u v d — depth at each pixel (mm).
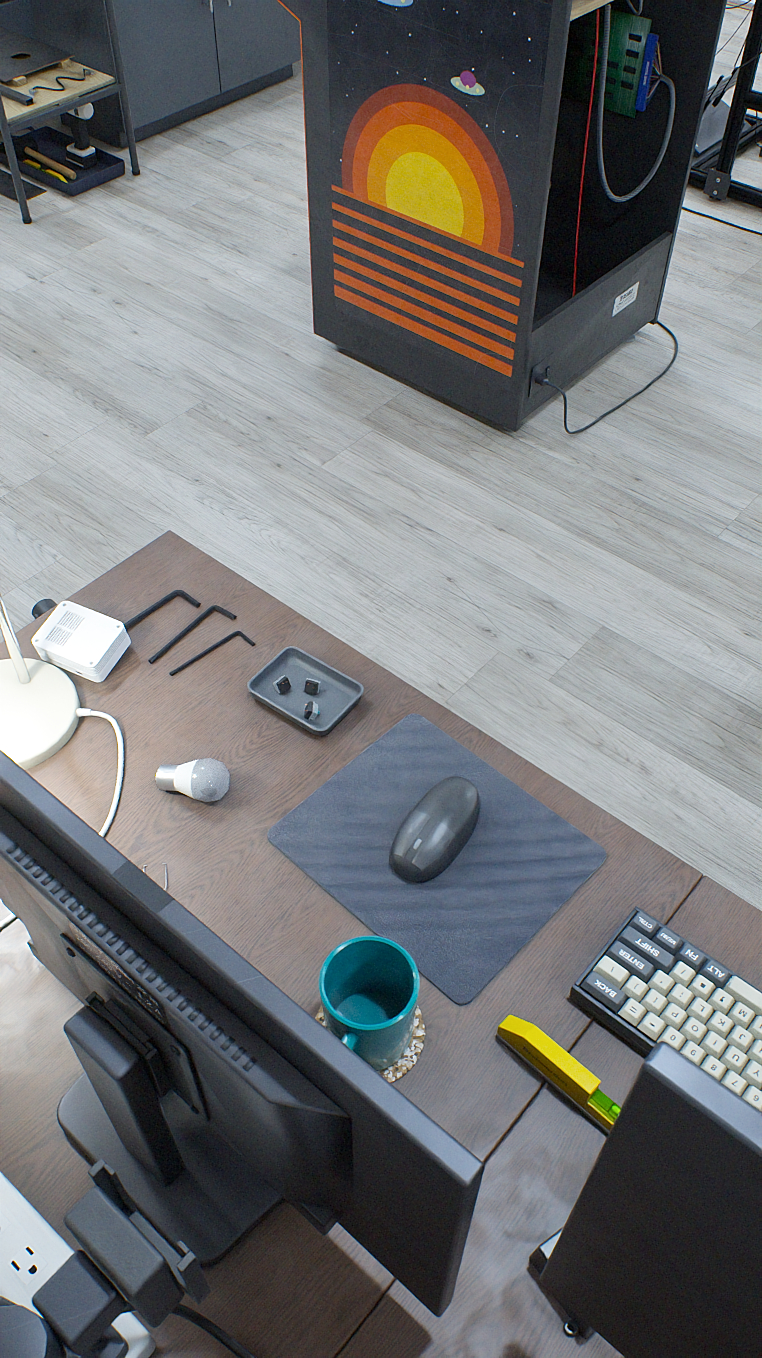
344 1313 801
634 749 2074
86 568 2397
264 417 2765
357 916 1011
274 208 3505
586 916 1016
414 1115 551
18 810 701
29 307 3105
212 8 3664
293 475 2612
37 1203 850
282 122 3939
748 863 1910
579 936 1002
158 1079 716
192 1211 834
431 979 971
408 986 902
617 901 1026
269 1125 631
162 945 653
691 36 2477
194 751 1140
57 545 2446
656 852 1062
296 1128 622
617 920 1013
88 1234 472
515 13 2035
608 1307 649
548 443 2698
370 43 2287
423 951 988
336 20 2310
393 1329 794
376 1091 559
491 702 2149
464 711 2134
